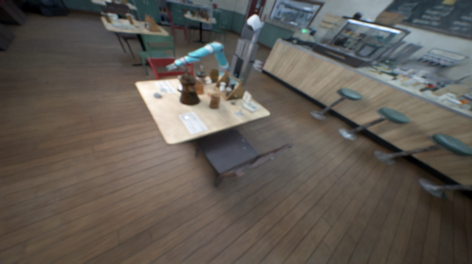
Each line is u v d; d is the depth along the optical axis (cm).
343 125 229.4
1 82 152.3
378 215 124.8
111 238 81.3
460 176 162.3
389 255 103.1
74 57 219.9
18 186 90.3
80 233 80.3
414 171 179.1
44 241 75.5
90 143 121.2
